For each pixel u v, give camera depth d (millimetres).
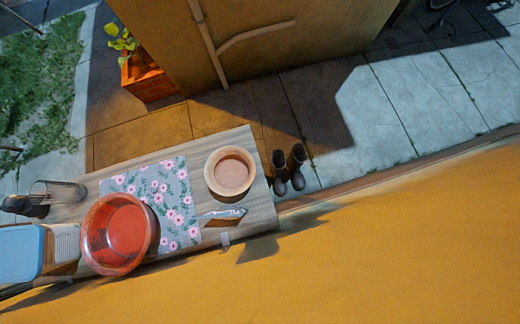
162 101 1381
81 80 1490
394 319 84
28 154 1313
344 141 1241
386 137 1237
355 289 121
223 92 1375
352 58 1413
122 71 1161
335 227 285
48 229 309
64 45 1616
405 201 297
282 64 1330
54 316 195
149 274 307
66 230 345
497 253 98
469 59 1389
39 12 1825
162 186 402
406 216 227
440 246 133
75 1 1825
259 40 1049
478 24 1494
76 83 1486
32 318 203
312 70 1394
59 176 1266
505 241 105
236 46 1046
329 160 1213
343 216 338
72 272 362
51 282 356
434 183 348
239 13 844
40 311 223
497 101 1279
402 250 150
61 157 1305
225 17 844
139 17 709
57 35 1660
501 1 1569
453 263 107
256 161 409
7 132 1388
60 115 1402
